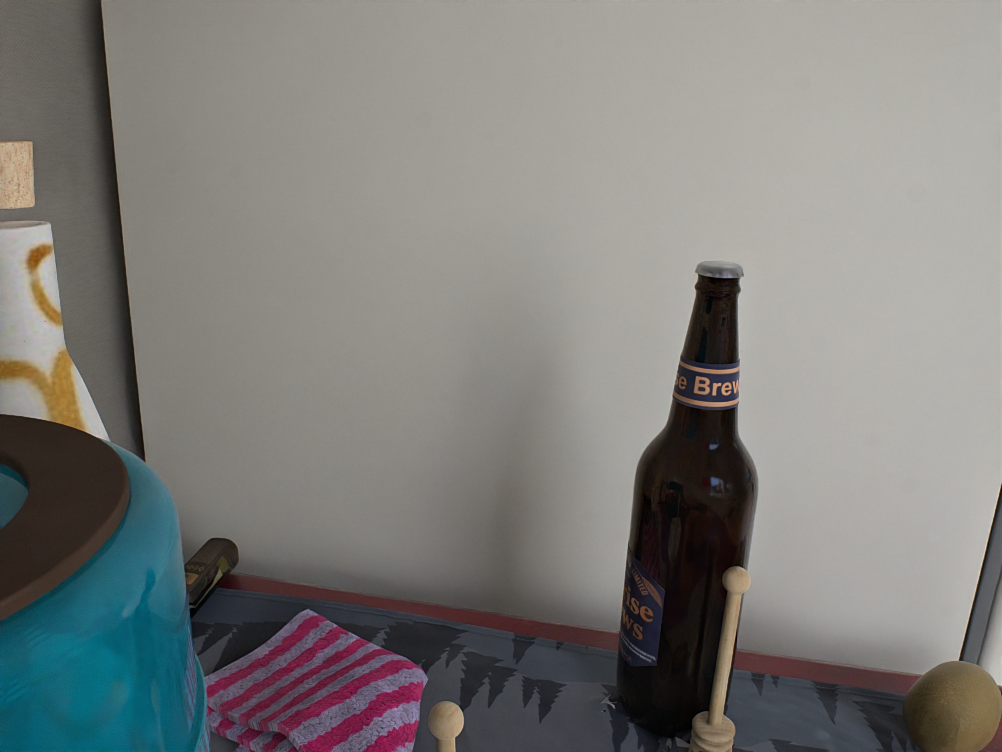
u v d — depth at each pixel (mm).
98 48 647
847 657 593
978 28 464
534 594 633
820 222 513
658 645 403
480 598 645
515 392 589
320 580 673
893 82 481
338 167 569
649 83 511
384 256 581
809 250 519
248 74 564
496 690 455
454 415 605
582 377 575
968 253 499
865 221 507
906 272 510
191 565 523
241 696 429
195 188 597
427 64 537
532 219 551
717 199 522
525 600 637
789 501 569
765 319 537
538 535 618
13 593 150
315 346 613
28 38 576
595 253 549
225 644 486
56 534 171
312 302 603
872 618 580
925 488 546
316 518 656
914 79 478
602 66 514
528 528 618
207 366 638
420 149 554
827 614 587
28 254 347
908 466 544
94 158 656
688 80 505
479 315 578
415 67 539
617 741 418
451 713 276
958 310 510
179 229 609
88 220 656
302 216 586
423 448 618
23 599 151
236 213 596
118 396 715
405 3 528
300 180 578
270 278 605
